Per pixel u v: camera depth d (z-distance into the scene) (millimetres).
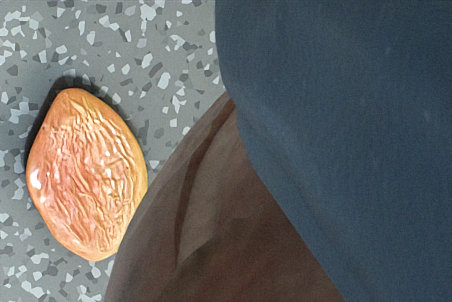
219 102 91
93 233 301
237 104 54
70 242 300
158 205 86
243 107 53
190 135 89
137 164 301
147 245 84
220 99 92
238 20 52
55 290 310
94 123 294
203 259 76
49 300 310
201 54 310
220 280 74
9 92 292
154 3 301
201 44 309
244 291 72
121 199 301
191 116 313
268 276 71
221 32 55
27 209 301
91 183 298
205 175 83
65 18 293
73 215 298
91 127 294
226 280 74
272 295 71
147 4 301
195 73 310
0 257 301
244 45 51
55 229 298
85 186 297
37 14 290
